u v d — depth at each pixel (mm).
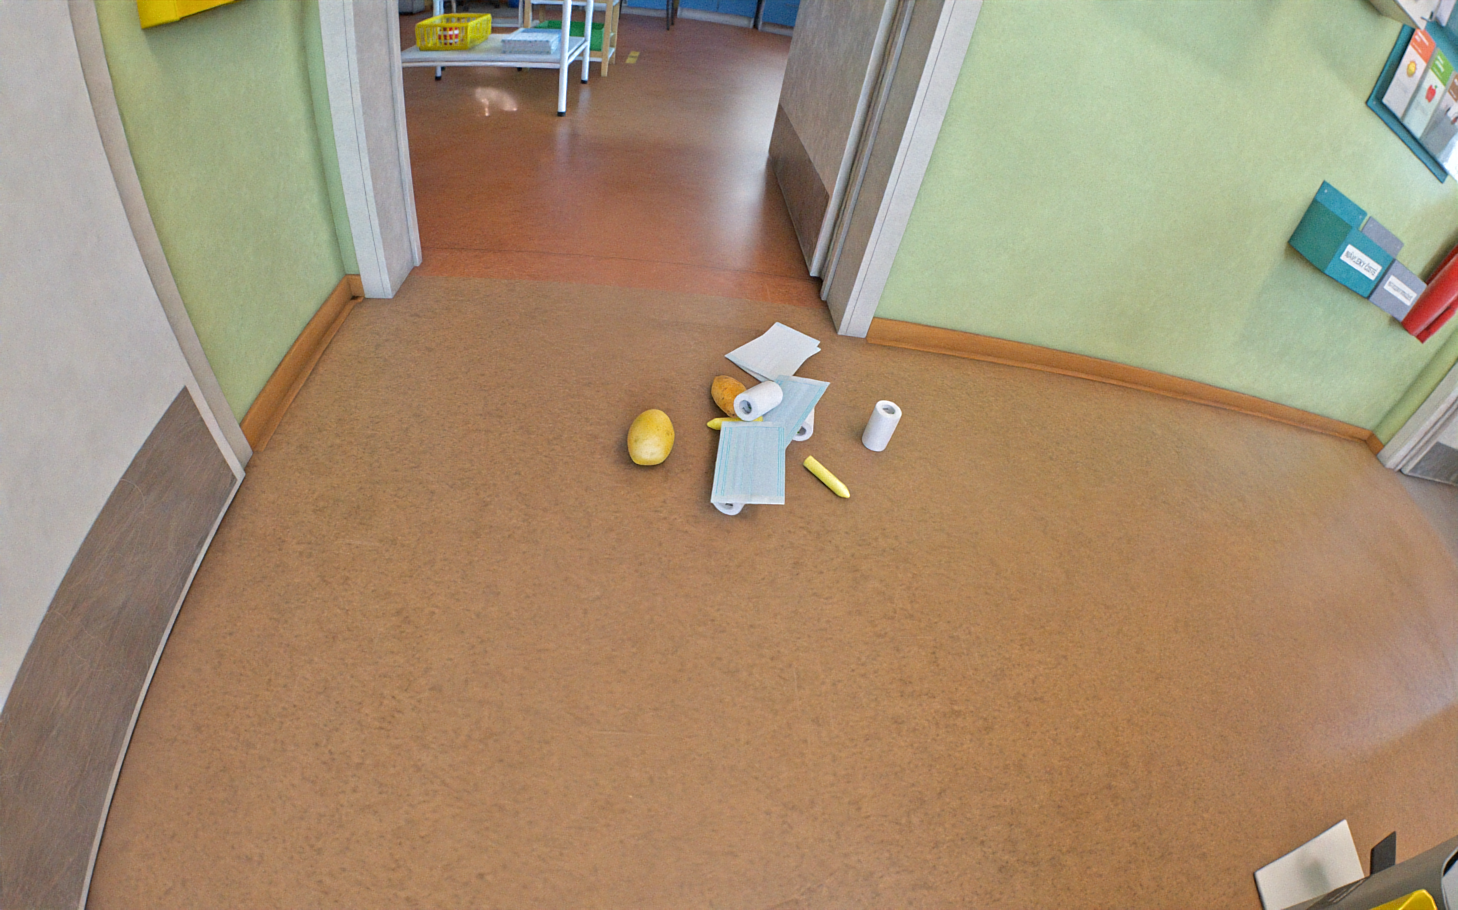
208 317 619
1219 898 516
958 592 804
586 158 1662
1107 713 698
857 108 1038
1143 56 750
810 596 763
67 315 358
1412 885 240
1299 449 1339
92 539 414
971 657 734
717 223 1458
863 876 534
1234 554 964
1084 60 771
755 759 608
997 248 1057
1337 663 807
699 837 542
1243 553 971
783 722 642
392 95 866
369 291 1030
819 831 562
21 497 319
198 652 543
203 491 612
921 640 742
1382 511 1242
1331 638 850
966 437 1040
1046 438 1087
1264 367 1292
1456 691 789
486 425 869
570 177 1543
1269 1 622
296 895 413
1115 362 1273
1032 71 796
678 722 624
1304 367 1291
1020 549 878
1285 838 569
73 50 273
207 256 594
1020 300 1148
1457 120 628
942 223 1018
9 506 305
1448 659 859
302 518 699
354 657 595
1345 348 1232
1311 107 753
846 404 1041
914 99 836
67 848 311
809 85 1398
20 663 304
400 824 490
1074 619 800
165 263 505
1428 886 222
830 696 672
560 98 1890
